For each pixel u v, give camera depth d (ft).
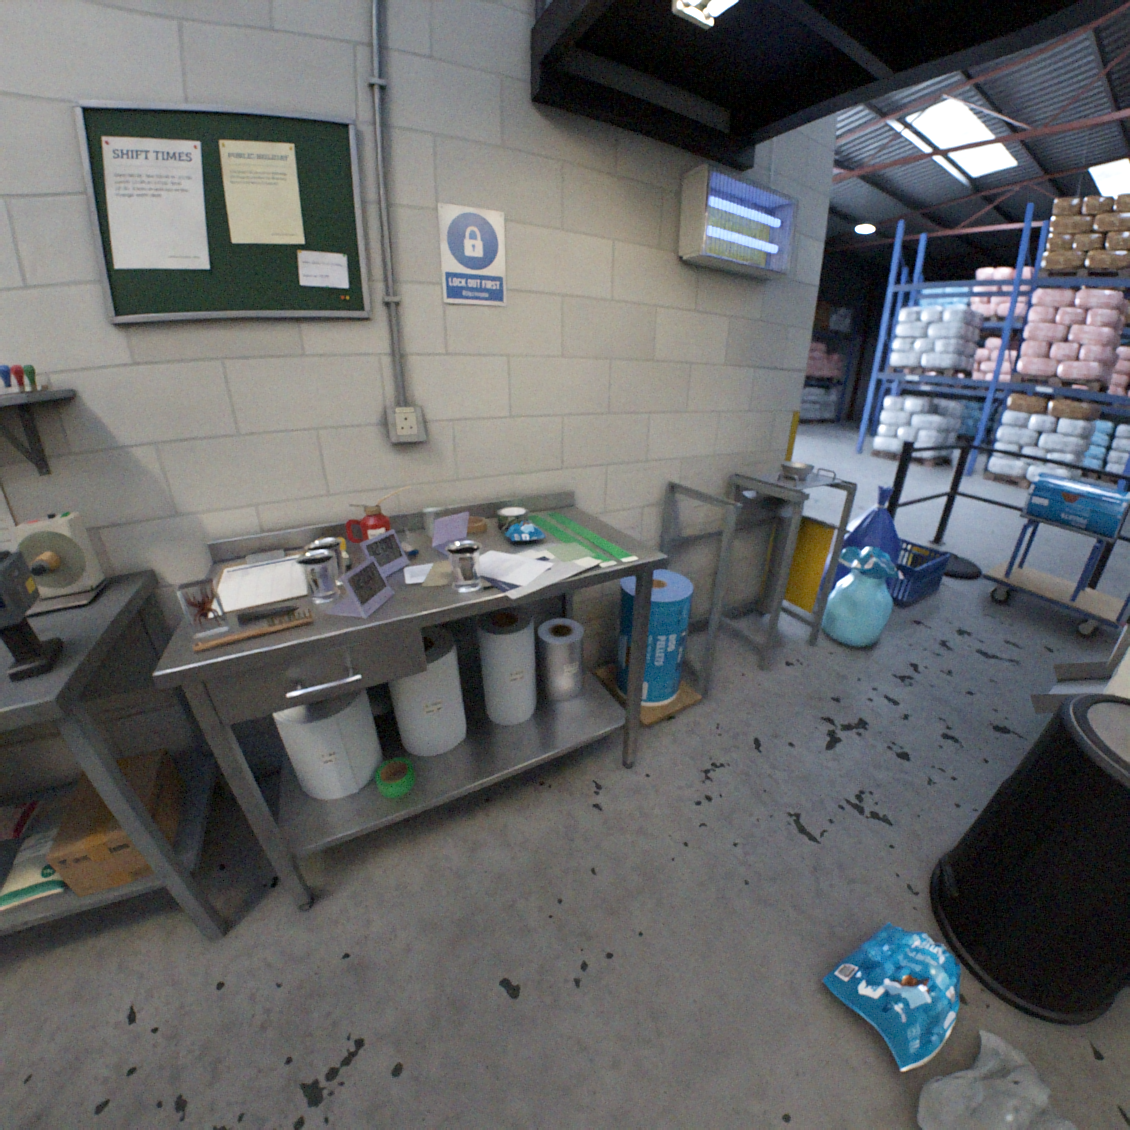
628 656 5.907
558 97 3.663
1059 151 21.277
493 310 4.317
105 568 3.417
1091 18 2.148
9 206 2.281
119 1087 2.225
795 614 7.775
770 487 6.116
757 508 7.537
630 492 6.026
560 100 3.711
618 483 5.871
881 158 25.526
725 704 6.198
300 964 3.145
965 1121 2.179
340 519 4.316
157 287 2.937
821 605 7.271
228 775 2.808
